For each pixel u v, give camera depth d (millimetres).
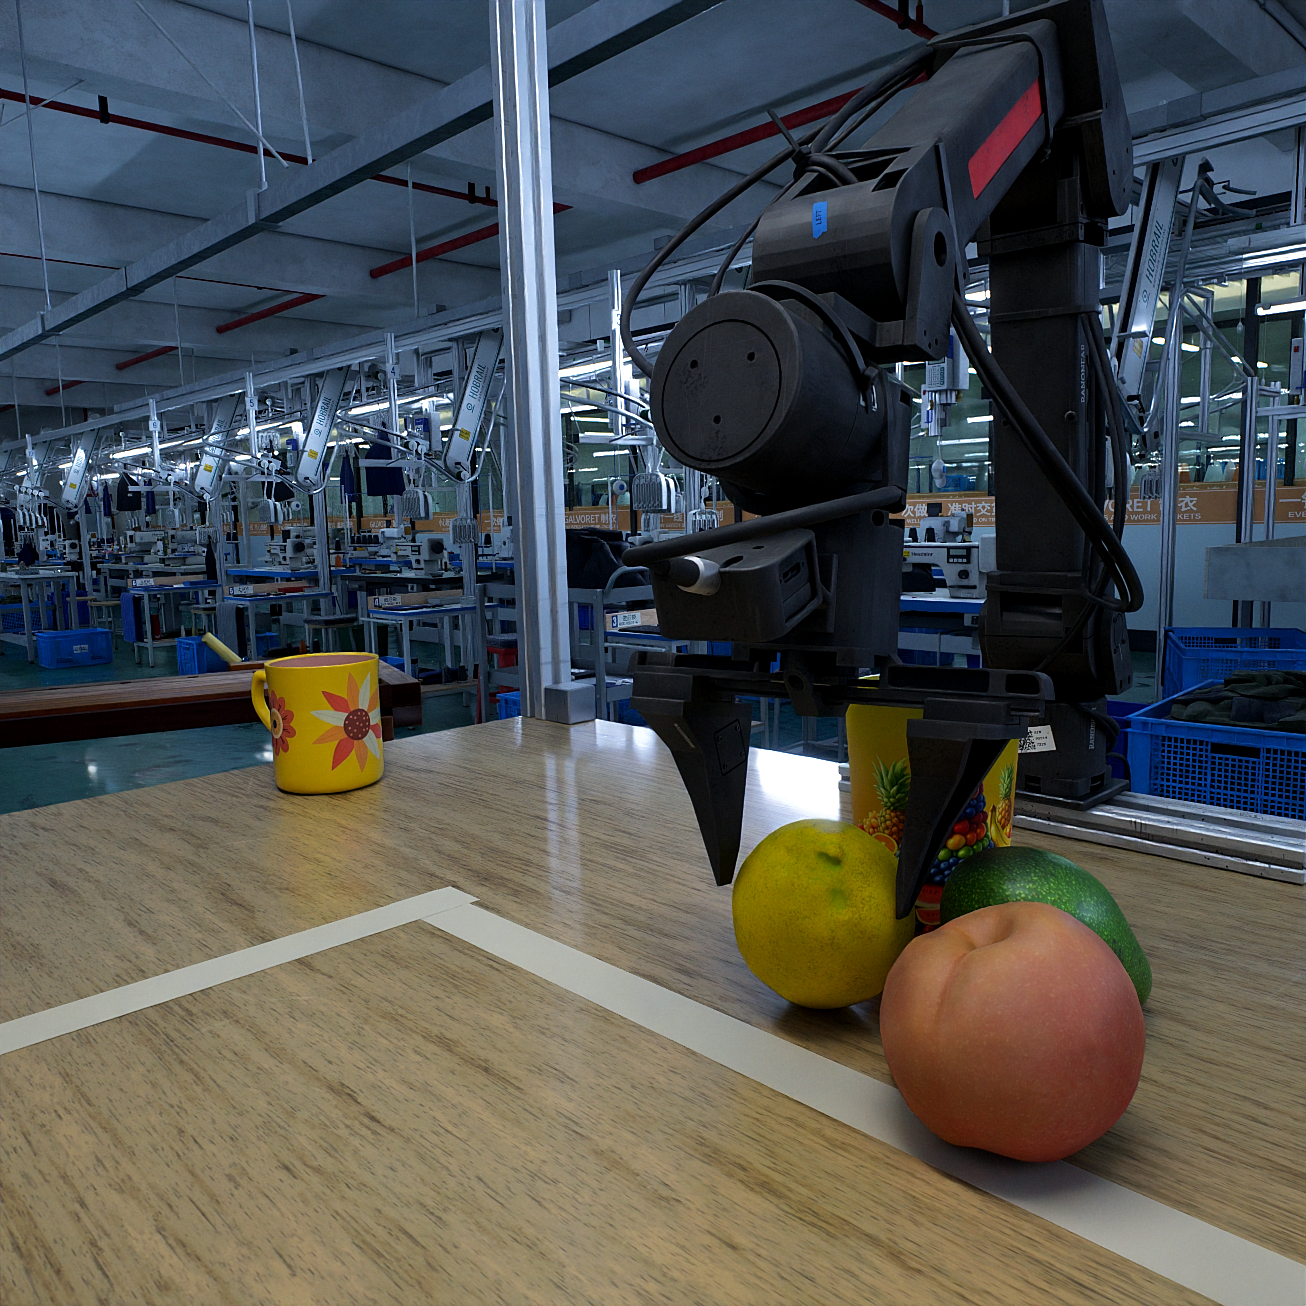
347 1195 326
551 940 518
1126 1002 314
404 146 2107
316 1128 363
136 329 12383
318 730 798
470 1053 411
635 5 1611
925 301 394
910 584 4483
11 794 4531
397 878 615
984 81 476
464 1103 376
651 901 567
